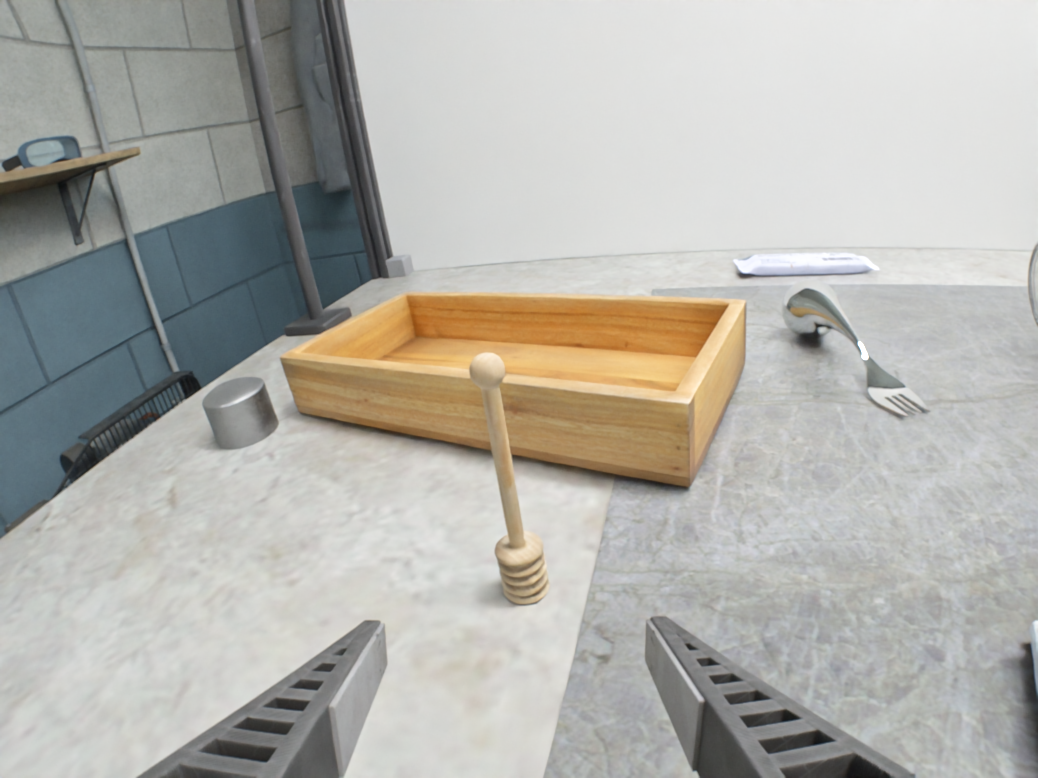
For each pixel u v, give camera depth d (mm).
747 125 627
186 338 1447
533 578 223
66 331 1077
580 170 706
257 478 348
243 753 69
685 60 610
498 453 202
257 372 532
